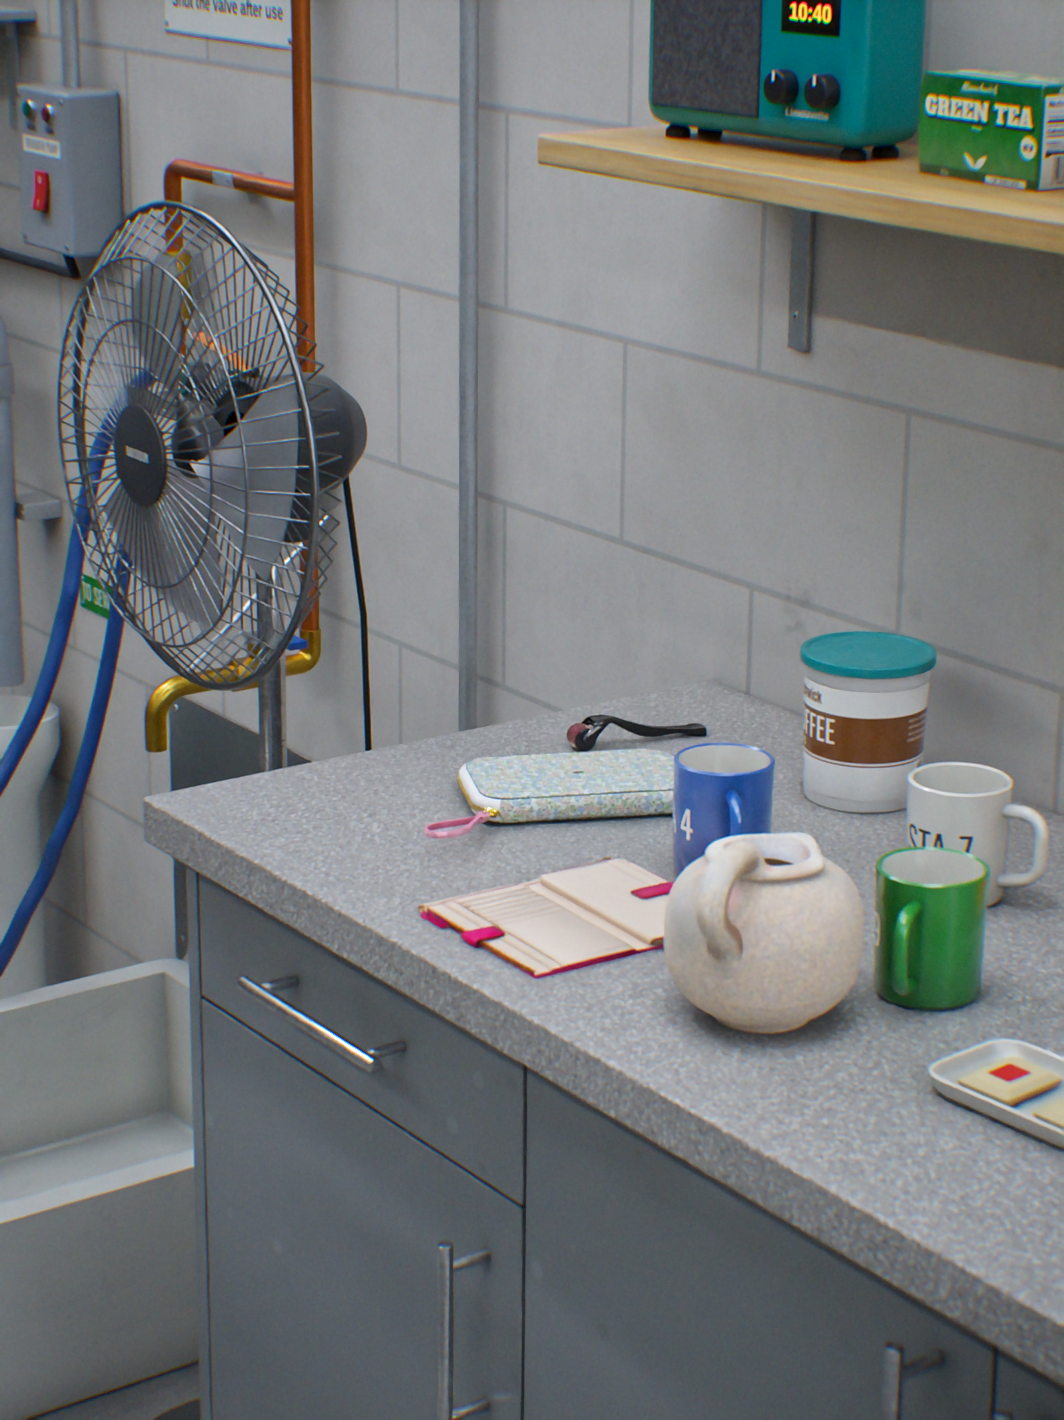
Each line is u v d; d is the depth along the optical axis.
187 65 3.449
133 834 3.917
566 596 2.997
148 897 3.911
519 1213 2.164
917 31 2.334
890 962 2.052
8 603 3.927
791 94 2.351
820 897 1.972
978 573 2.491
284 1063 2.428
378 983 2.278
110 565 2.886
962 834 2.213
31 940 4.053
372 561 3.297
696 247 2.728
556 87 2.865
